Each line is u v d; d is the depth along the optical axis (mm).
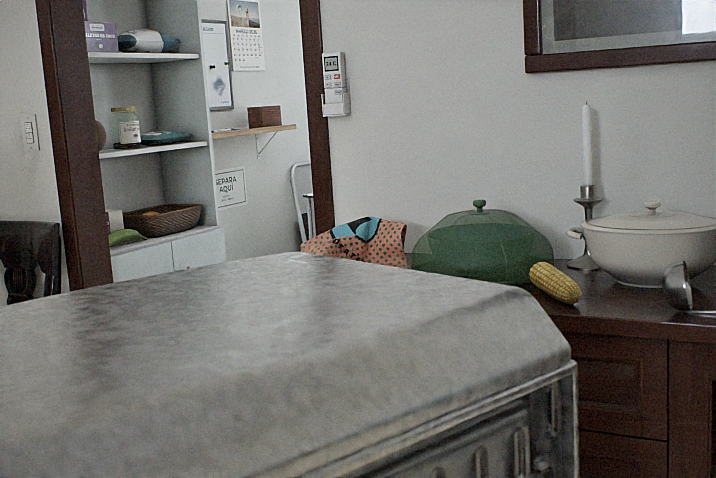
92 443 722
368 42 2000
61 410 770
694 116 1669
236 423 796
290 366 872
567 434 1124
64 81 2556
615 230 1503
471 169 1927
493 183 1906
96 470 708
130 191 3236
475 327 1028
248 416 807
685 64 1660
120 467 718
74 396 806
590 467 1436
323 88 2073
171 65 3262
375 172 2053
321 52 2059
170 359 907
